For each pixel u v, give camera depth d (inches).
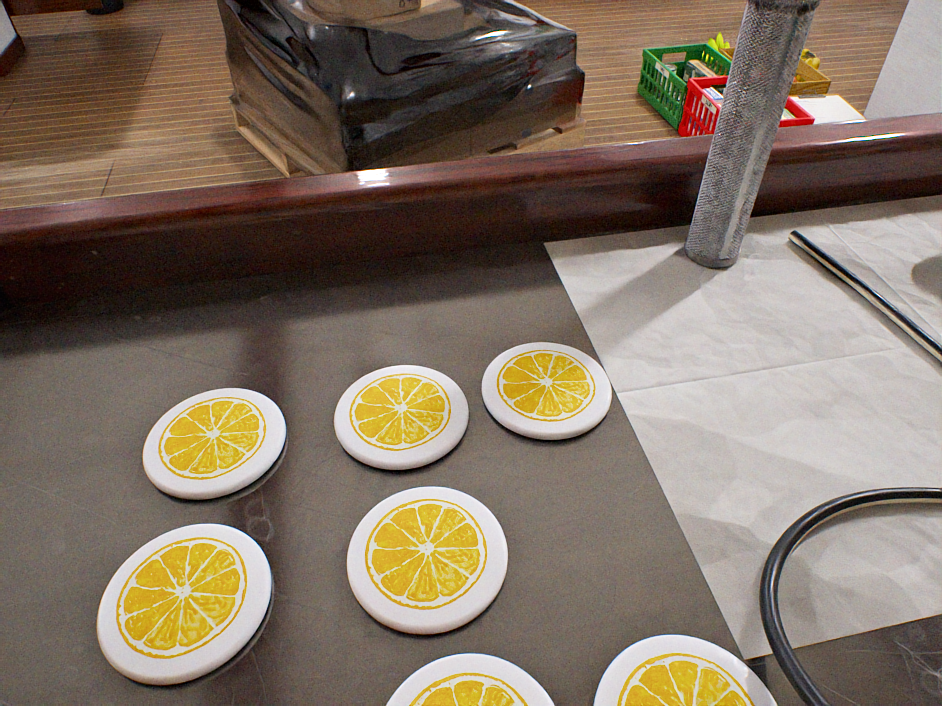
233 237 13.55
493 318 13.23
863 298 13.59
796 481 10.41
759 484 10.37
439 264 14.51
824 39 123.08
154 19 133.43
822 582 9.21
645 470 10.60
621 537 9.75
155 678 8.19
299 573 9.38
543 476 10.53
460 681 8.12
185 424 11.05
